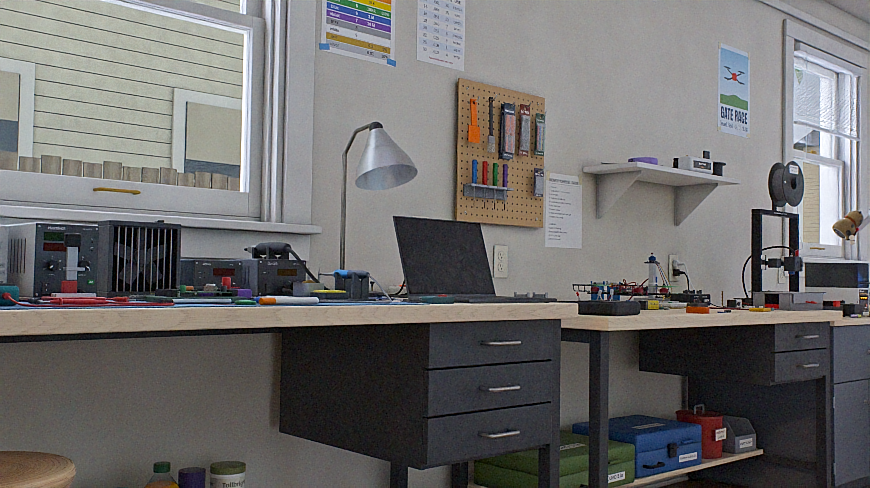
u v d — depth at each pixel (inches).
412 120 108.21
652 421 127.03
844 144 201.51
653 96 144.51
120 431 82.48
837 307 145.36
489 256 117.12
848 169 200.13
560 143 127.82
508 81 120.39
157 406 84.98
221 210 92.77
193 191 90.63
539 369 83.62
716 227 157.38
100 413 81.23
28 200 79.64
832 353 133.84
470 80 114.10
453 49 113.27
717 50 158.75
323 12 99.31
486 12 117.66
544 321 84.27
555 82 127.30
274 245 83.73
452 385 75.74
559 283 127.02
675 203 148.12
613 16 137.31
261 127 96.30
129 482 82.98
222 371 89.78
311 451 97.03
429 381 73.91
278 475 94.08
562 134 128.17
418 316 71.59
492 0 118.50
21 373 76.65
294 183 95.36
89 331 53.39
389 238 105.29
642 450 115.79
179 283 76.91
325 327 85.55
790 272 147.14
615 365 135.87
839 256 198.15
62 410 78.94
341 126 100.74
